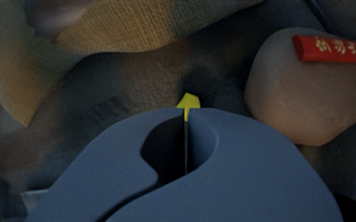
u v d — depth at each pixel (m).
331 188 0.192
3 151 0.219
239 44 0.220
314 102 0.126
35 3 0.118
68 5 0.124
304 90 0.128
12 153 0.218
